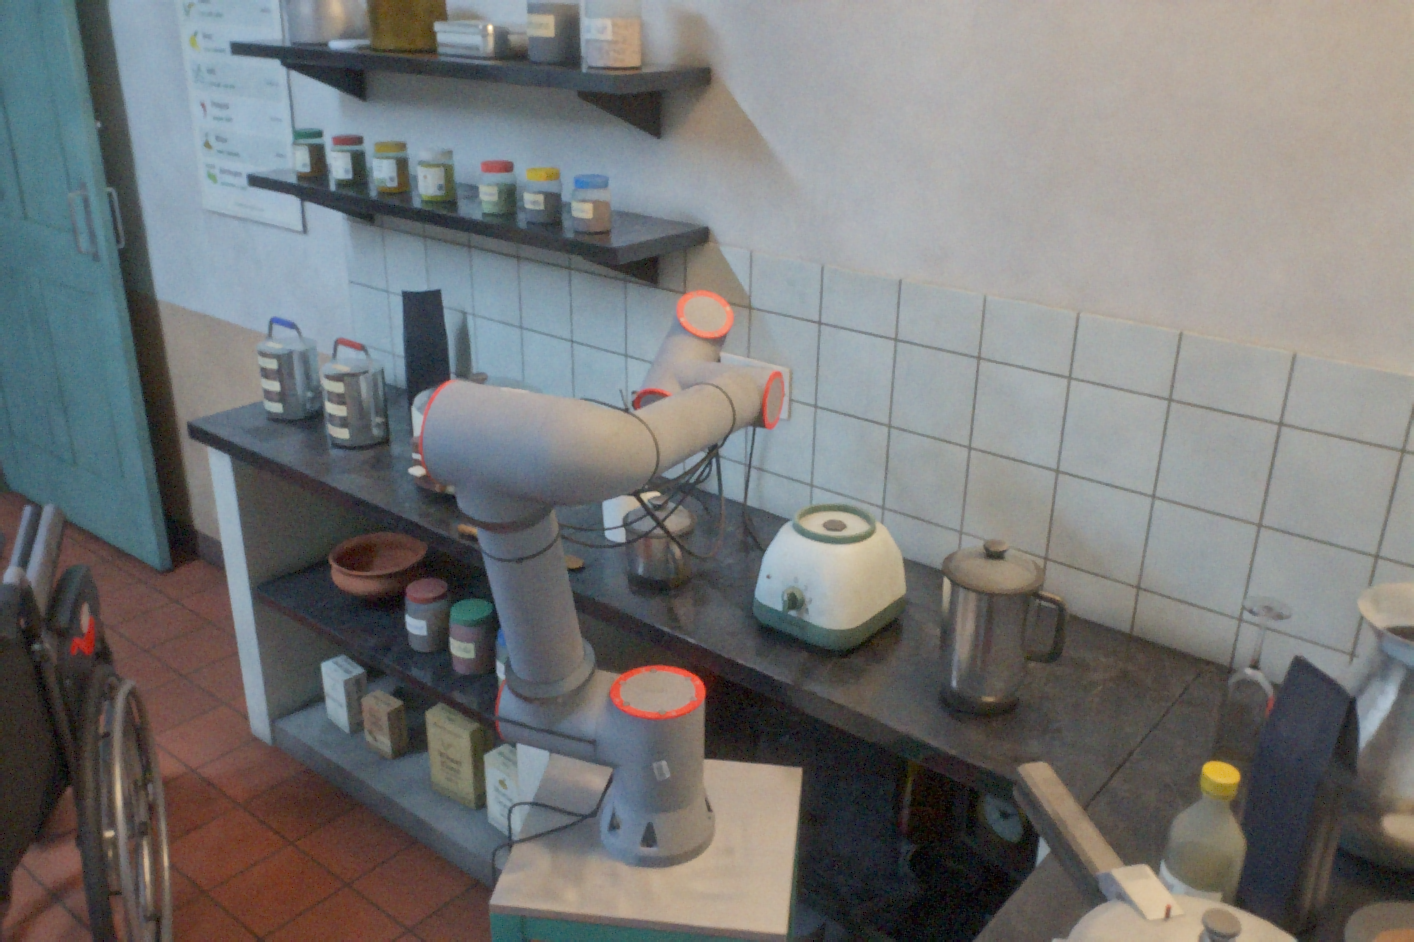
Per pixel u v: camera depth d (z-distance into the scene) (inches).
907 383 79.06
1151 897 38.00
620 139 88.93
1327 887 53.88
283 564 112.28
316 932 94.53
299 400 105.57
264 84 114.50
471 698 94.33
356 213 108.18
